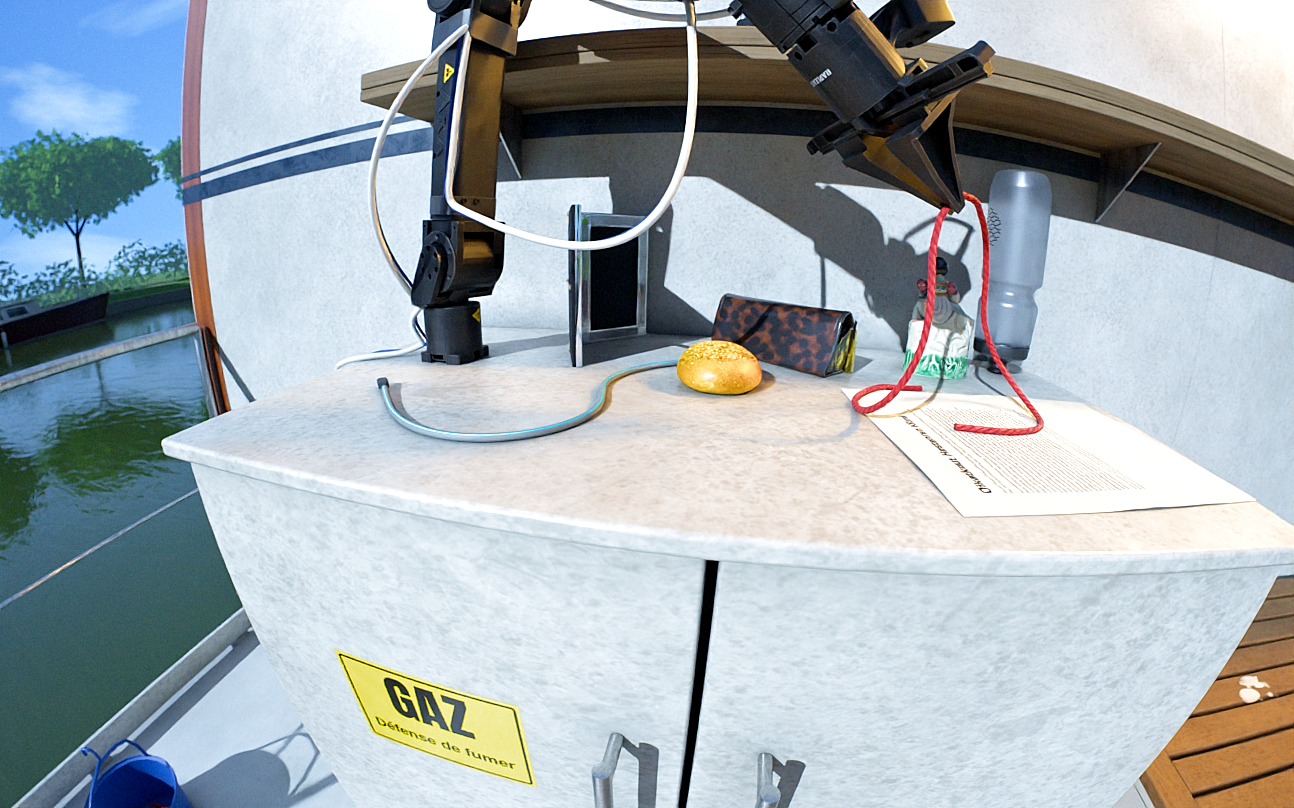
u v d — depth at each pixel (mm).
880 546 194
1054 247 519
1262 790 208
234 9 591
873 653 226
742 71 438
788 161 560
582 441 299
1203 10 336
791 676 239
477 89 384
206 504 297
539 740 298
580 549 235
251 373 831
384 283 712
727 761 272
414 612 277
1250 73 342
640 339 613
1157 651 195
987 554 184
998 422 340
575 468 263
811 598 221
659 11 522
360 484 235
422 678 300
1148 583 184
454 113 365
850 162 300
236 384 850
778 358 493
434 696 304
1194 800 236
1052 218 508
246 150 680
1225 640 183
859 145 287
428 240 439
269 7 584
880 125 266
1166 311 500
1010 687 219
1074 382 566
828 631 225
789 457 282
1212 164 342
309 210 695
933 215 544
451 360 476
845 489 243
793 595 222
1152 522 192
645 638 247
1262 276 433
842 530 207
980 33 452
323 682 339
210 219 739
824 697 241
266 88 636
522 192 631
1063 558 177
